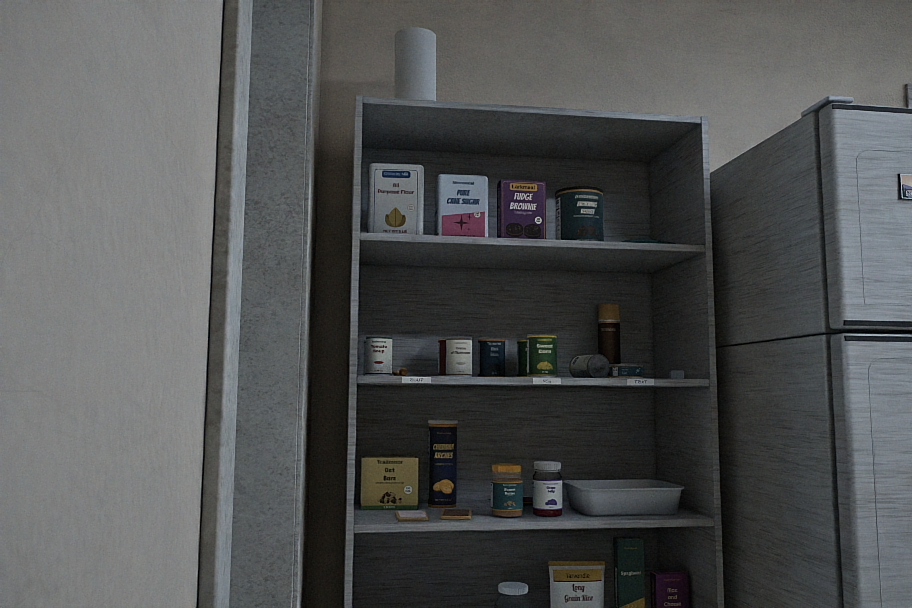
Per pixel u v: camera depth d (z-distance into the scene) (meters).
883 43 2.566
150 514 0.343
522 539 2.188
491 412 2.218
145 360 0.329
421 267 2.238
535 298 2.275
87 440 0.255
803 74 2.510
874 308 1.555
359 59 2.304
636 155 2.308
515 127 2.075
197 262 0.440
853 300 1.550
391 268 2.225
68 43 0.230
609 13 2.437
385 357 1.900
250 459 1.439
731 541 1.958
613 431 2.262
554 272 2.293
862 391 1.530
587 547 2.212
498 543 2.177
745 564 1.888
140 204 0.315
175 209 0.380
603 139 2.166
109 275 0.275
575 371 2.121
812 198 1.652
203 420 0.471
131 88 0.298
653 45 2.446
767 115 2.474
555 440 2.235
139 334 0.318
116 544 0.292
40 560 0.217
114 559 0.289
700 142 2.032
